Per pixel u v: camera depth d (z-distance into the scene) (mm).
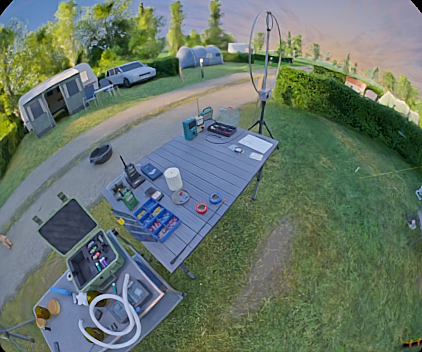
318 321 719
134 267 627
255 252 1215
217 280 1079
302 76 2796
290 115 3179
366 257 958
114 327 395
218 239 1331
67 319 358
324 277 971
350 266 970
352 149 2252
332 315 715
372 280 791
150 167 907
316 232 1274
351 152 2171
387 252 913
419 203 1152
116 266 589
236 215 1495
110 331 374
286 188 1687
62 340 251
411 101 16141
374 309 577
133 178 813
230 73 7707
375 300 636
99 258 566
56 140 3355
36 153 3069
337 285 888
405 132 1589
